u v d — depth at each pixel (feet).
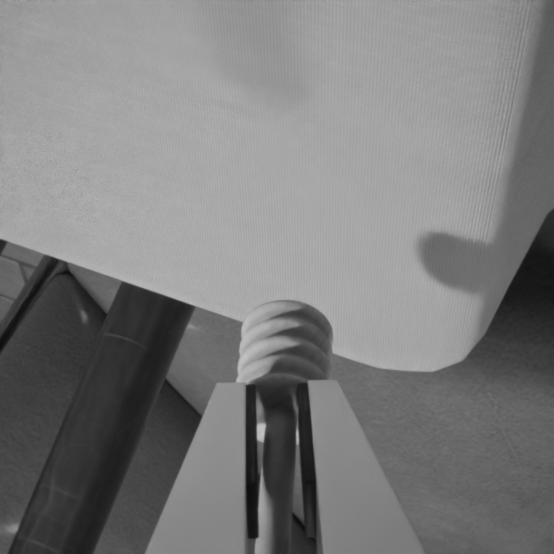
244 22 0.858
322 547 0.650
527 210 1.039
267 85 0.901
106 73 0.967
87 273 3.548
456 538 3.356
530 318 2.845
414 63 0.823
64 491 1.497
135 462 3.479
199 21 0.876
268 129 0.941
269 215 1.032
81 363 3.464
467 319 1.041
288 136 0.938
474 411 2.988
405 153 0.899
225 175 1.012
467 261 0.975
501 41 0.778
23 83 1.024
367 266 1.033
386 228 0.980
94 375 1.555
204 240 1.104
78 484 1.500
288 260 1.074
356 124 0.895
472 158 0.875
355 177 0.945
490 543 3.300
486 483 3.117
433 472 3.180
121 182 1.083
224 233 1.081
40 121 1.059
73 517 1.487
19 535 1.492
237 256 1.103
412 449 3.160
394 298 1.055
